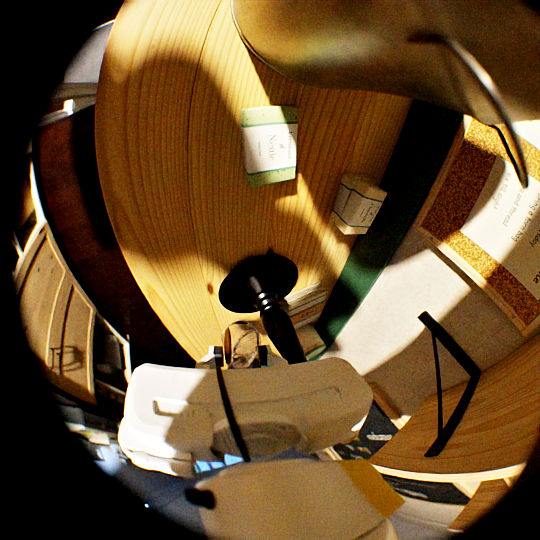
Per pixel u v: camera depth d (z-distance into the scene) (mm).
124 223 126
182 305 249
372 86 104
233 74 114
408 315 352
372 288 426
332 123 212
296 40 70
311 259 379
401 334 370
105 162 78
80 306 407
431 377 307
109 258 657
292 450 5167
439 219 267
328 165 255
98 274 616
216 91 117
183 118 115
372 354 454
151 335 1219
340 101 195
